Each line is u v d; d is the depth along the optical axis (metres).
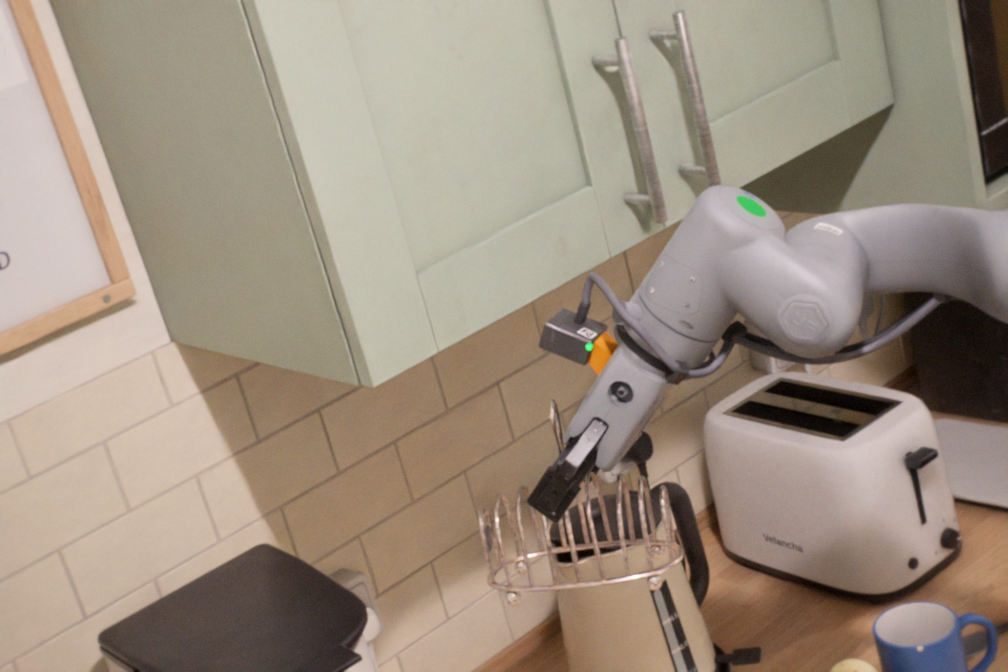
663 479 2.054
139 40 1.394
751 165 1.610
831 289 1.228
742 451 1.909
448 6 1.365
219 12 1.281
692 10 1.545
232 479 1.656
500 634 1.911
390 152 1.345
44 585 1.542
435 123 1.371
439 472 1.825
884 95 1.725
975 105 1.724
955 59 1.665
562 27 1.435
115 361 1.569
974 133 1.700
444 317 1.391
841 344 1.240
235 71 1.301
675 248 1.274
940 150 1.723
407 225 1.365
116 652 1.498
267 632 1.454
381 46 1.327
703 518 2.102
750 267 1.242
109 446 1.566
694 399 2.073
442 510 1.834
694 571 1.843
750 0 1.592
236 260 1.432
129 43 1.409
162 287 1.565
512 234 1.428
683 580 1.727
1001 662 1.708
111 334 1.563
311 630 1.438
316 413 1.711
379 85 1.330
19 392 1.513
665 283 1.279
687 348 1.292
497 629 1.907
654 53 1.509
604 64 1.451
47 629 1.549
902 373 2.336
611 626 1.692
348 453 1.743
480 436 1.856
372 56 1.323
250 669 1.402
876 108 1.720
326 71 1.288
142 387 1.581
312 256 1.334
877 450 1.802
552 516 1.378
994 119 1.743
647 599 1.687
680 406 2.058
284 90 1.266
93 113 1.516
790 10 1.630
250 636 1.455
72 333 1.538
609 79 1.478
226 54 1.300
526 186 1.442
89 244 1.530
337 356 1.372
